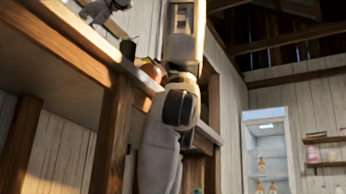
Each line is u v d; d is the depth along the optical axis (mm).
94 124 1513
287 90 4648
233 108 4065
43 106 1329
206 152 1607
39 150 1311
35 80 1098
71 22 791
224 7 3373
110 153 897
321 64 4554
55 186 1359
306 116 4373
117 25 1933
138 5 2246
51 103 1292
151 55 2305
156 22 2460
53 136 1388
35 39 733
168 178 725
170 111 786
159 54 2423
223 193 3237
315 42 4780
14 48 909
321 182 3967
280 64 4924
